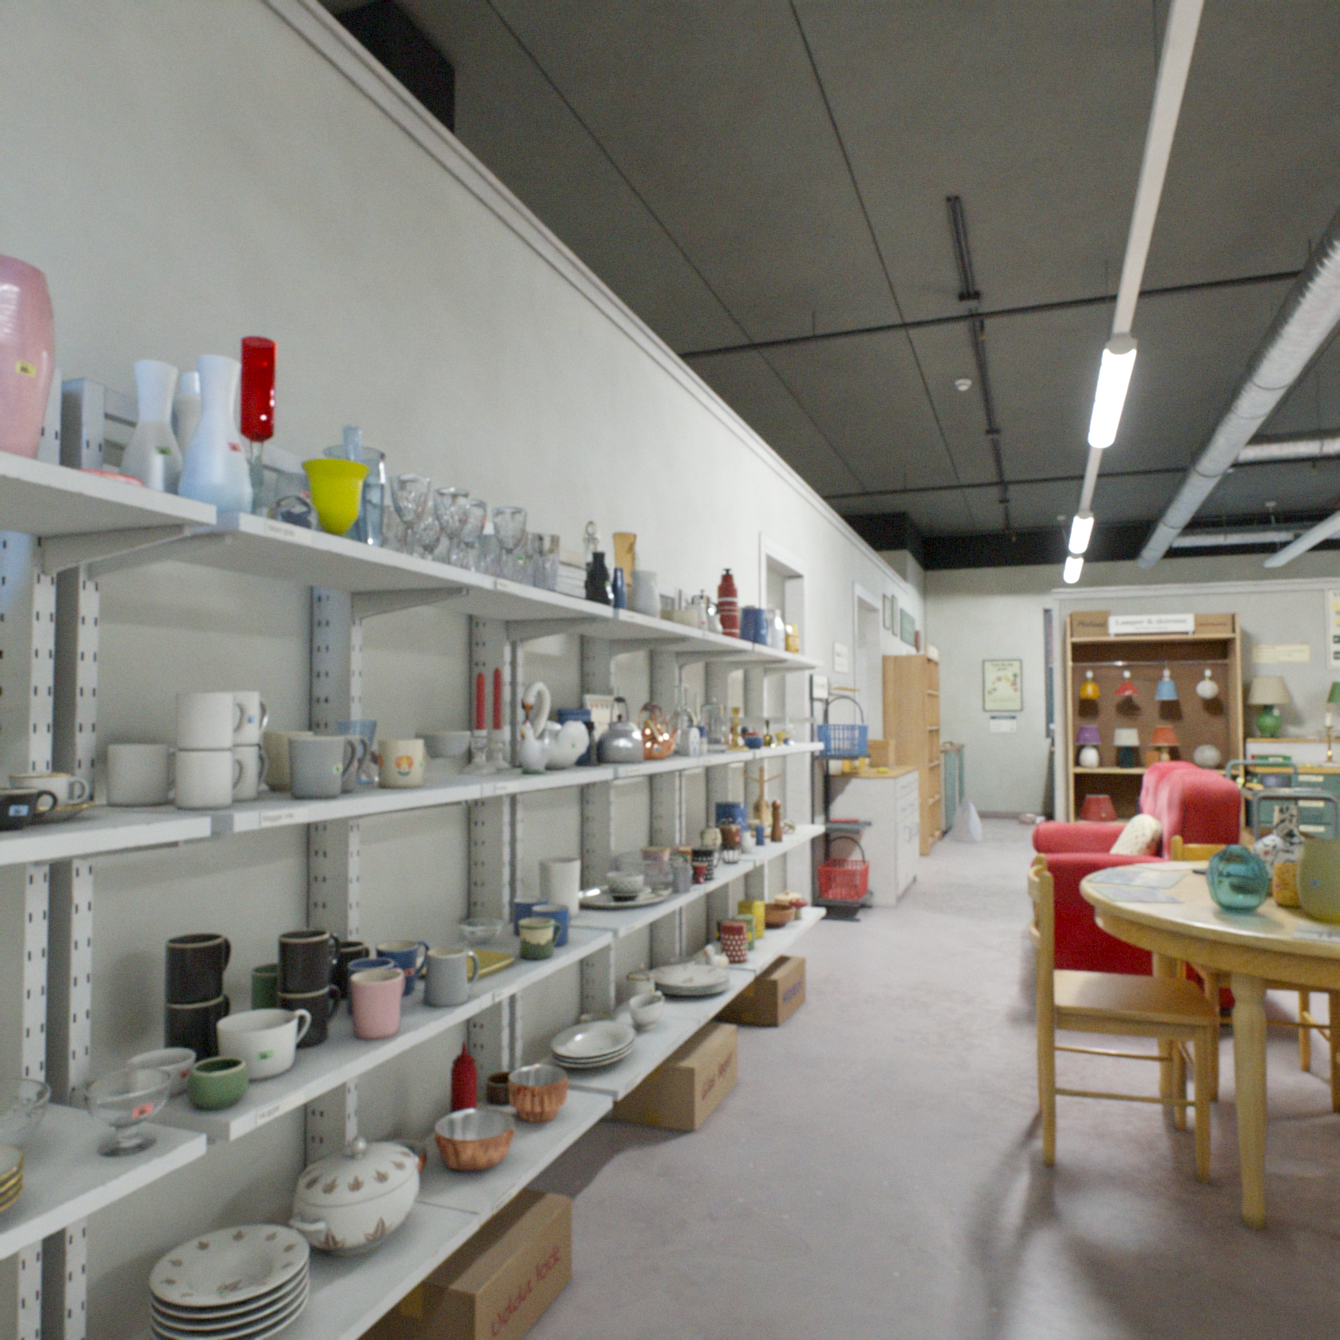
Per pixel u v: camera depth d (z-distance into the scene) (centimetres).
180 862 165.9
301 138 196.2
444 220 243.7
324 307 201.9
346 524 156.1
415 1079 226.7
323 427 201.1
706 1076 305.4
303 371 195.8
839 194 430.3
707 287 524.2
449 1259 192.4
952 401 713.4
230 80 178.8
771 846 395.2
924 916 614.8
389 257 222.6
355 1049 153.2
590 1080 246.9
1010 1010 416.8
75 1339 135.2
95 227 152.5
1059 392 693.4
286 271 191.7
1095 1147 283.2
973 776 1220.9
